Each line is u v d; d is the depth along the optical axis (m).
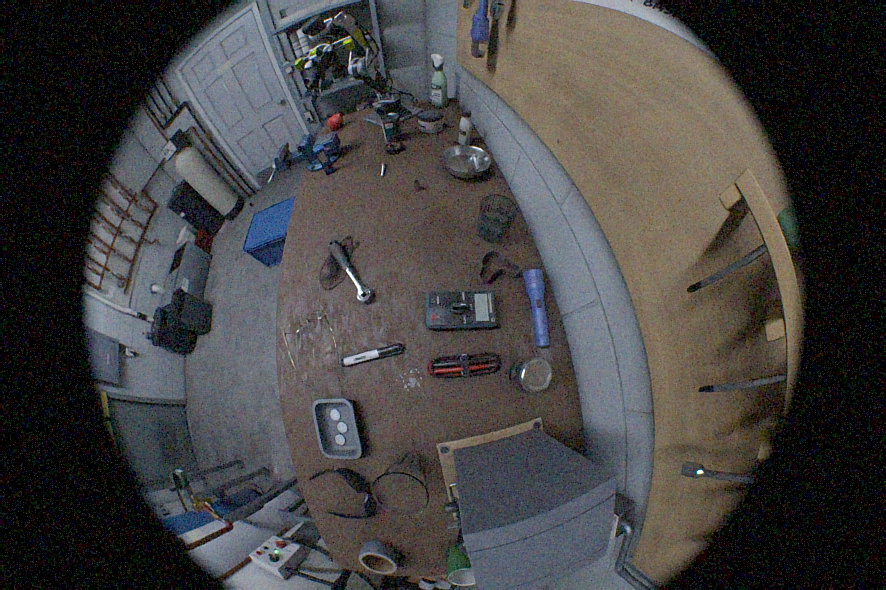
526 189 0.466
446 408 0.375
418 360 0.405
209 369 1.139
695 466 0.050
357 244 0.488
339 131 0.685
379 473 0.328
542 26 0.130
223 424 0.991
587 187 0.248
